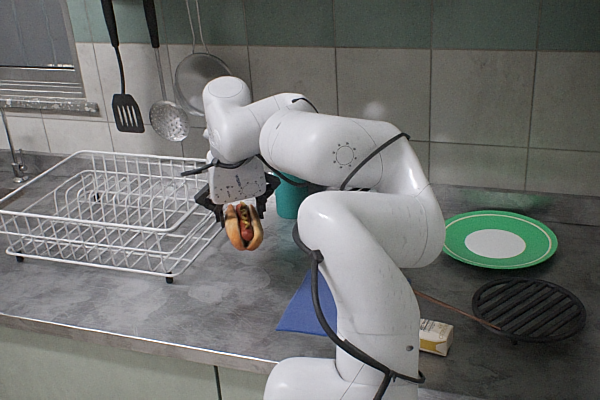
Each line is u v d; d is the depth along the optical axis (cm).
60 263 140.2
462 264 129.9
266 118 102.8
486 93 138.1
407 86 142.9
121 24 158.9
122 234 144.9
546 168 140.7
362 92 146.7
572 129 135.6
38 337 126.4
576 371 101.5
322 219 69.9
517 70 134.2
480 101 139.2
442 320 114.7
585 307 115.4
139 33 158.4
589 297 117.9
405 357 67.7
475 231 139.8
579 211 139.4
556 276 124.3
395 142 82.1
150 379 121.2
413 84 142.3
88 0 159.1
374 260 67.4
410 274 128.0
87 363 125.0
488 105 139.0
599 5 124.5
